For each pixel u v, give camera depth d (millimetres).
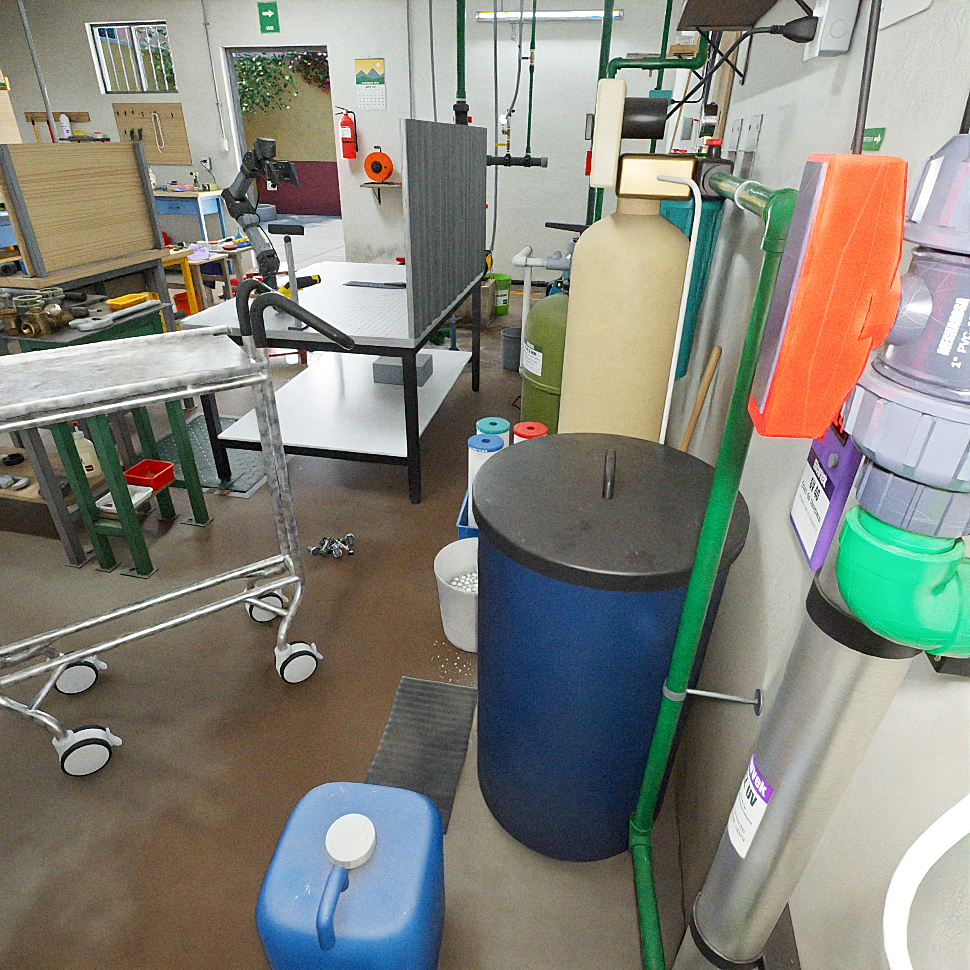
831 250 186
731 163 1116
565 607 934
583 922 1189
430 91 5469
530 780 1176
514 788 1222
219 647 1816
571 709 1037
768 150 1282
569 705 1033
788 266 205
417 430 2397
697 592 814
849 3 807
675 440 2287
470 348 4442
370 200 6041
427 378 3173
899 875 166
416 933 909
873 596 240
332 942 870
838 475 566
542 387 2491
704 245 1540
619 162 1165
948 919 419
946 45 568
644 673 988
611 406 1344
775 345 210
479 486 1068
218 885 1235
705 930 660
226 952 1131
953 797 433
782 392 210
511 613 1015
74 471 1928
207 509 2482
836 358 202
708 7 1414
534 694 1059
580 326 1313
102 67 6012
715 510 751
